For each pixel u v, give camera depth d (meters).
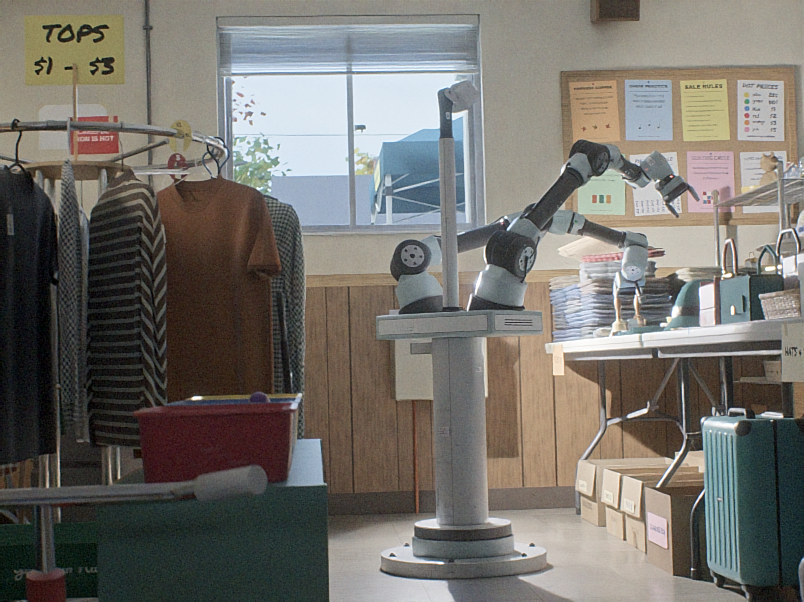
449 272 4.537
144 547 1.627
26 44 3.940
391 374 6.170
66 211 3.291
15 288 3.454
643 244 4.823
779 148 6.379
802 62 6.418
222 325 3.679
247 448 1.689
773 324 3.125
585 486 5.628
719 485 3.879
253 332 3.642
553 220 4.806
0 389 3.353
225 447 1.687
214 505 1.634
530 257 4.426
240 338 3.642
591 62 6.357
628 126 6.338
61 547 2.743
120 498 1.348
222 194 3.683
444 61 6.349
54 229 3.718
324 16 6.293
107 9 6.234
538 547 4.596
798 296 3.155
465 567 4.273
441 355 4.509
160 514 1.630
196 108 6.237
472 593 3.992
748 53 6.404
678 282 5.434
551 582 4.154
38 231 3.632
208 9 6.262
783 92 6.390
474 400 4.495
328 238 6.245
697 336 3.748
